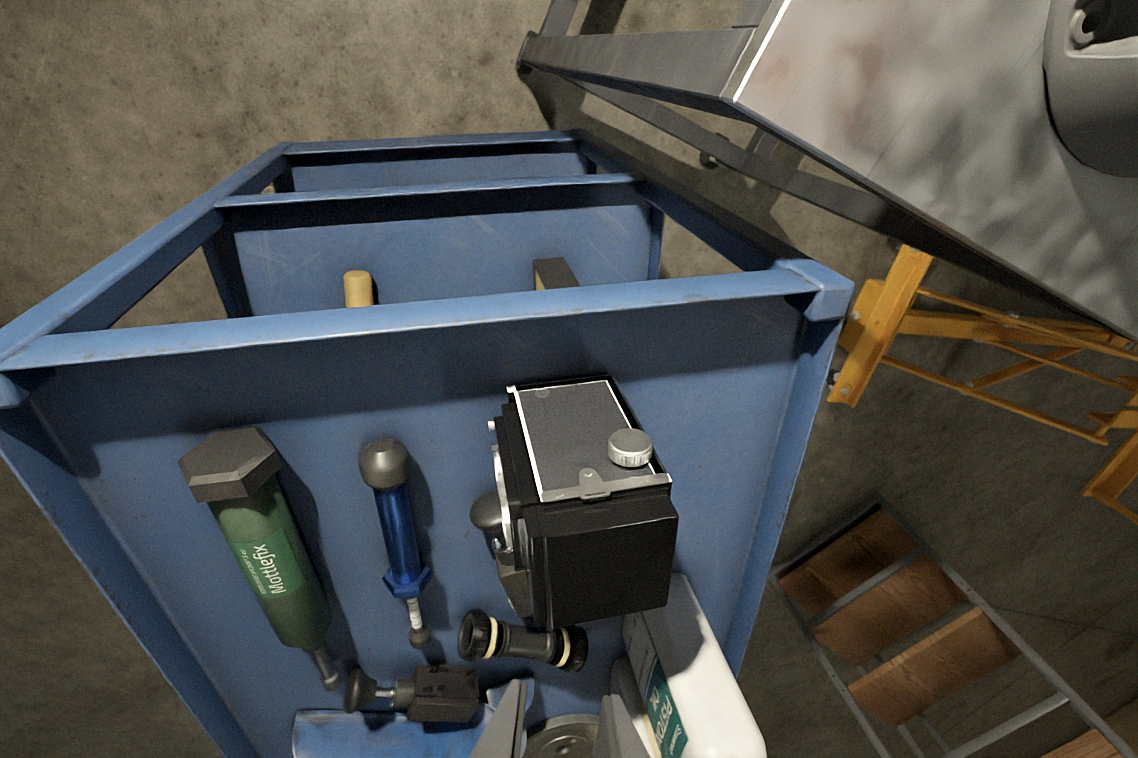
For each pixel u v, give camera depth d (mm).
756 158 982
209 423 358
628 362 397
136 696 1750
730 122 1165
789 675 2557
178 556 410
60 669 1623
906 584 1829
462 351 366
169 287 1118
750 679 2501
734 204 1265
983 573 2412
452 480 423
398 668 535
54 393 327
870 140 308
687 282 365
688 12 1041
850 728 3044
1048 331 1244
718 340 402
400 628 504
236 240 617
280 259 637
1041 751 3988
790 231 1330
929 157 321
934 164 324
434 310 333
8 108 919
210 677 488
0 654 1547
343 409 372
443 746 568
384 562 455
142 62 922
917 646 1631
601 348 386
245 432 357
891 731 3191
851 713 2937
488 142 879
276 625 413
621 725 130
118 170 995
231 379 345
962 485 2028
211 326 319
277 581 384
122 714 1783
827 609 1839
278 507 366
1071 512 2286
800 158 1237
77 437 345
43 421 334
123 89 936
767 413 451
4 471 1259
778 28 269
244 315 662
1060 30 288
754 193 1260
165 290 1120
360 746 548
